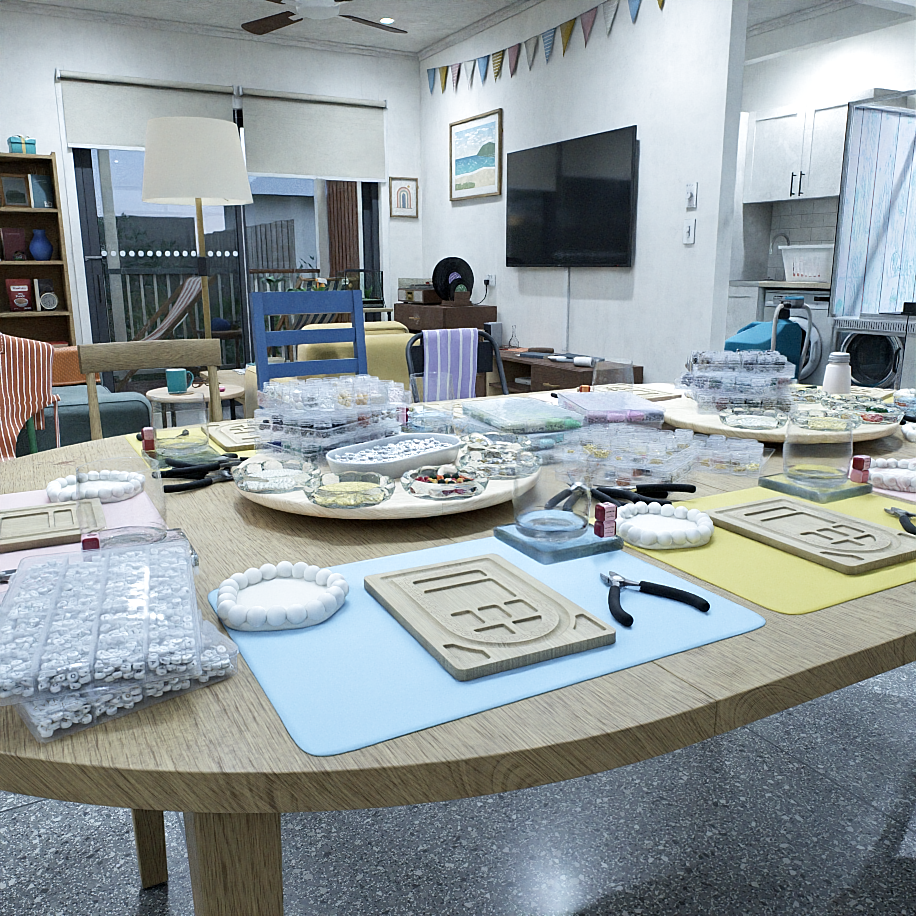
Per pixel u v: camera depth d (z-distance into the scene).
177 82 5.392
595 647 0.625
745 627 0.661
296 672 0.591
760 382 1.380
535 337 5.274
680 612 0.690
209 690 0.569
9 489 1.083
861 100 3.902
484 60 5.411
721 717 0.558
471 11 5.167
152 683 0.554
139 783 0.483
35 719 0.515
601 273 4.621
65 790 0.492
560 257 4.838
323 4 3.981
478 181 5.653
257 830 0.637
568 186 4.695
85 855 1.474
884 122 4.111
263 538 0.885
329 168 6.025
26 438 2.675
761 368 1.391
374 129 6.131
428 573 0.752
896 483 1.052
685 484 1.013
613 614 0.674
